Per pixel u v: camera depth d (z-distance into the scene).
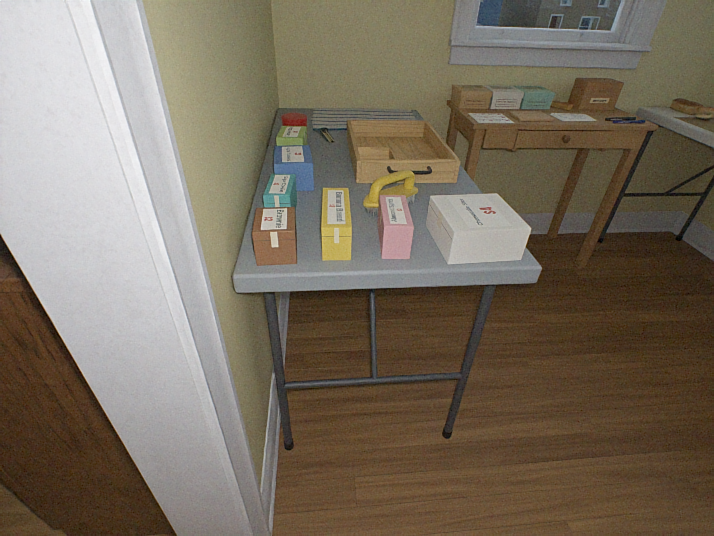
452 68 1.800
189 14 0.543
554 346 1.627
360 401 1.379
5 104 0.305
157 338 0.463
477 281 0.790
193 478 0.655
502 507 1.114
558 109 1.799
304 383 1.059
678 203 2.368
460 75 1.821
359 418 1.325
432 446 1.254
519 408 1.380
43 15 0.275
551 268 2.083
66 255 0.387
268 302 0.870
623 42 1.834
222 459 0.637
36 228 0.367
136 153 0.344
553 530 1.071
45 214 0.360
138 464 0.622
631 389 1.464
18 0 0.268
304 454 1.217
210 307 0.532
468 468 1.201
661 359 1.590
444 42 1.734
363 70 1.769
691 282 2.028
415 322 1.712
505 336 1.663
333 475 1.169
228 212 0.742
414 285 0.780
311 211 0.939
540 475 1.192
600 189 2.257
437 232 0.827
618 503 1.134
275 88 1.672
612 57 1.826
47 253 0.383
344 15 1.639
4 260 0.556
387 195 0.852
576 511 1.113
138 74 0.347
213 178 0.643
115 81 0.311
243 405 0.828
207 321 0.530
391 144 1.321
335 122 1.525
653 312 1.824
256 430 0.975
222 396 0.605
